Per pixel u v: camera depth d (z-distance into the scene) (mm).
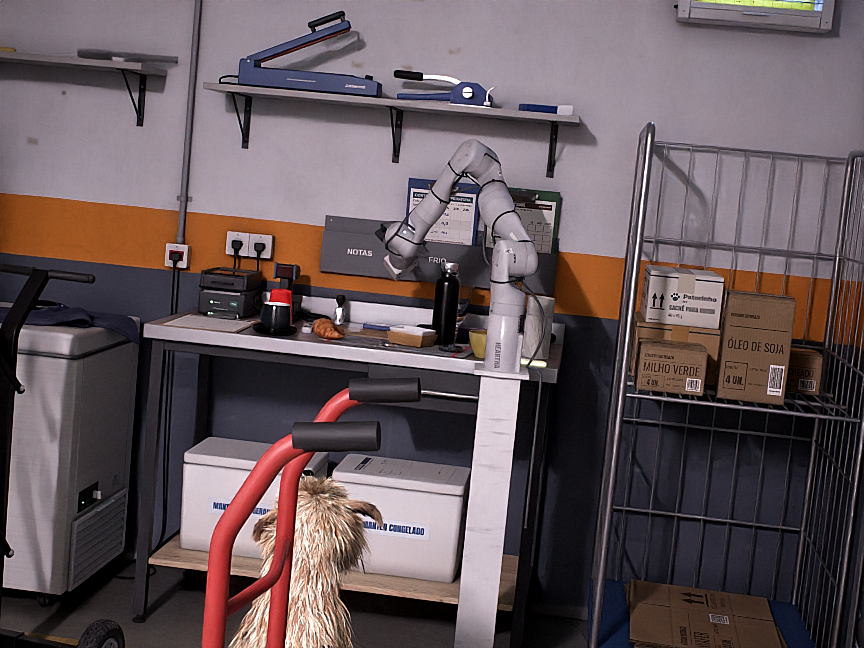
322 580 2429
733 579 4437
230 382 4583
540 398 3880
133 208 4567
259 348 3936
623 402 3670
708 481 4417
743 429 4388
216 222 4537
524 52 4360
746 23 4177
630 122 4340
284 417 4571
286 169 4491
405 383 1747
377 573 4129
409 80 4413
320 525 2438
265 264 4530
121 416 4421
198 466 4161
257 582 1583
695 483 4423
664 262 4368
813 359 3944
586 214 4384
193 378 4597
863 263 3826
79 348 3985
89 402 4115
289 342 3923
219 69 4487
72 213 4595
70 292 4622
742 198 4319
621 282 4391
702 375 3705
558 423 4459
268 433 4583
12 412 3490
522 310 3475
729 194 4323
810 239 4306
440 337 4076
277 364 4557
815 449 4304
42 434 4011
